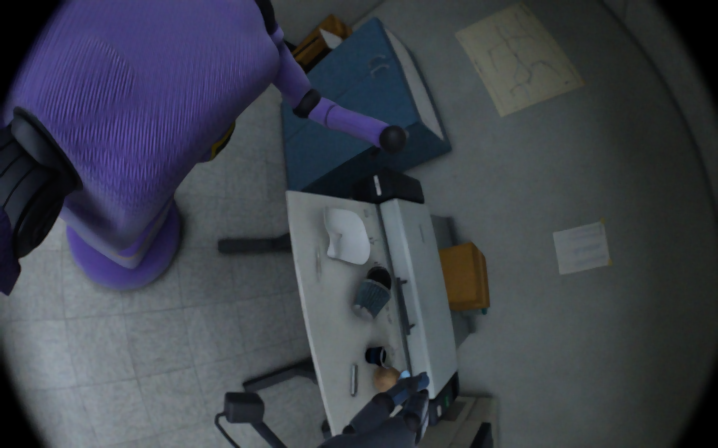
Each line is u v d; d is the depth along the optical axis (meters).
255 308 1.309
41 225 0.104
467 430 0.901
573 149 0.900
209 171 1.270
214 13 0.224
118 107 0.139
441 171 1.401
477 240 1.267
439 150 1.332
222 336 1.117
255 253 1.400
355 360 0.586
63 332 0.514
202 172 1.234
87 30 0.089
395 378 0.579
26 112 0.064
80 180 0.140
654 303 0.614
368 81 1.185
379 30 1.126
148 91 0.165
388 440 0.155
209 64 0.227
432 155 1.387
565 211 0.952
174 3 0.169
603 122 0.771
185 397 0.863
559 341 0.944
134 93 0.151
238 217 1.365
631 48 0.551
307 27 1.808
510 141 1.121
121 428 0.566
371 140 0.590
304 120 1.554
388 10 1.597
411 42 1.481
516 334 1.102
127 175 0.162
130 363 0.723
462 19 1.203
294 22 1.715
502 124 1.141
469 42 1.198
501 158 1.162
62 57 0.076
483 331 1.227
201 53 0.215
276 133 1.729
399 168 1.509
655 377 0.538
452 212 1.363
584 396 0.799
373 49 1.158
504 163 1.153
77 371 0.512
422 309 0.729
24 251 0.088
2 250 0.058
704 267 0.415
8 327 0.287
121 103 0.141
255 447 1.011
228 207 1.327
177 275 1.021
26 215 0.080
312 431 1.308
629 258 0.726
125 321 0.765
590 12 0.647
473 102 1.238
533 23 0.905
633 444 0.508
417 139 1.172
